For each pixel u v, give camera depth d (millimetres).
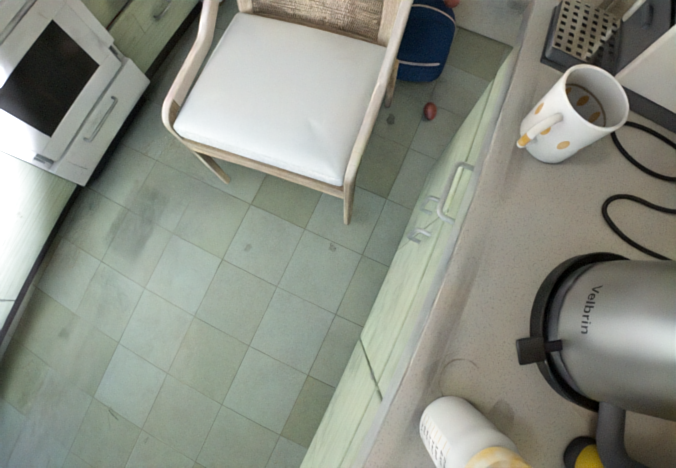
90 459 1073
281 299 1217
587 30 386
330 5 863
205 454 1086
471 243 355
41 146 962
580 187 370
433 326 336
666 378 188
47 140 975
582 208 363
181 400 1131
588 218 361
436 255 508
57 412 1111
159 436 1099
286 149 799
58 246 1266
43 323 1192
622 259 328
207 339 1184
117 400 1127
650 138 385
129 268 1245
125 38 1147
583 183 371
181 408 1124
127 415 1115
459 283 345
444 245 484
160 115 1402
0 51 731
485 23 1413
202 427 1109
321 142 795
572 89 336
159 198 1311
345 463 449
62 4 829
